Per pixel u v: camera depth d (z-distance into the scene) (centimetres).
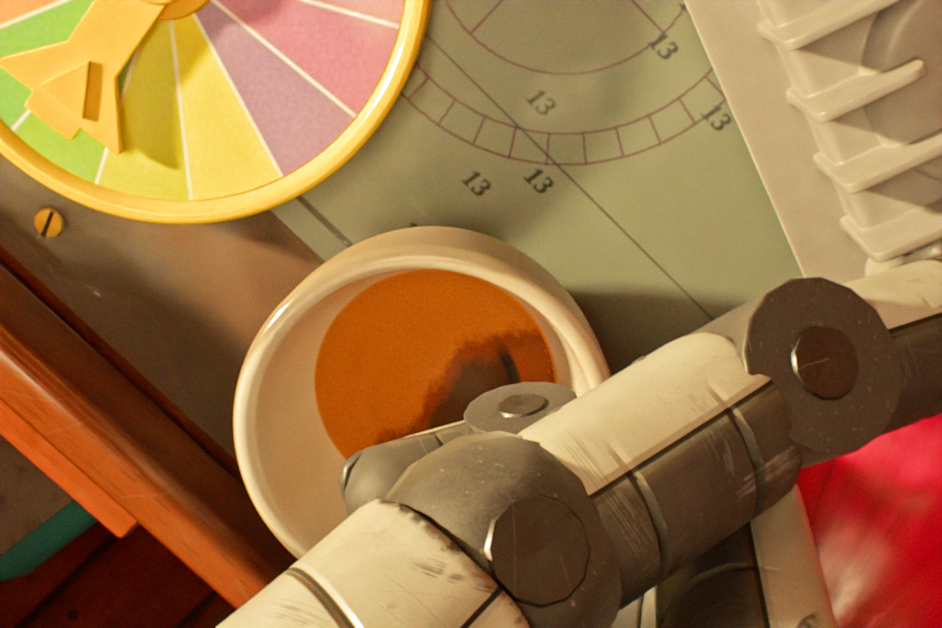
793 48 25.9
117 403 31.3
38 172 29.6
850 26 27.1
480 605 15.3
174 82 29.1
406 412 29.4
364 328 28.9
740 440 17.3
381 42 28.6
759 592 17.5
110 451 30.4
